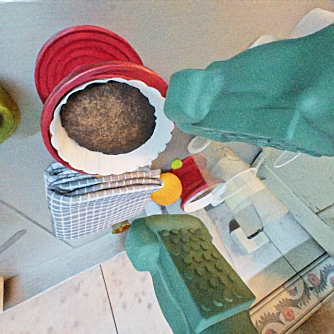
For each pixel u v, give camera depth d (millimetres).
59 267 493
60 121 151
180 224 72
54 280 476
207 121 50
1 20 143
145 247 61
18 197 284
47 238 413
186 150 405
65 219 267
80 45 173
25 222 336
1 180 248
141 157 218
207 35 228
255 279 515
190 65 249
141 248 62
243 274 520
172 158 404
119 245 535
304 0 257
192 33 218
